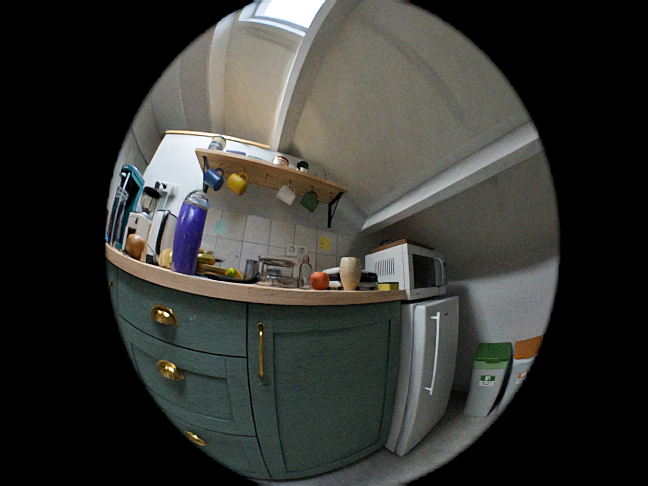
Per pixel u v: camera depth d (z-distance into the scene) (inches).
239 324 12.43
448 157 23.18
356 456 12.56
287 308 15.16
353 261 20.84
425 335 18.89
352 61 18.53
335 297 17.17
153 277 8.06
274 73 25.25
